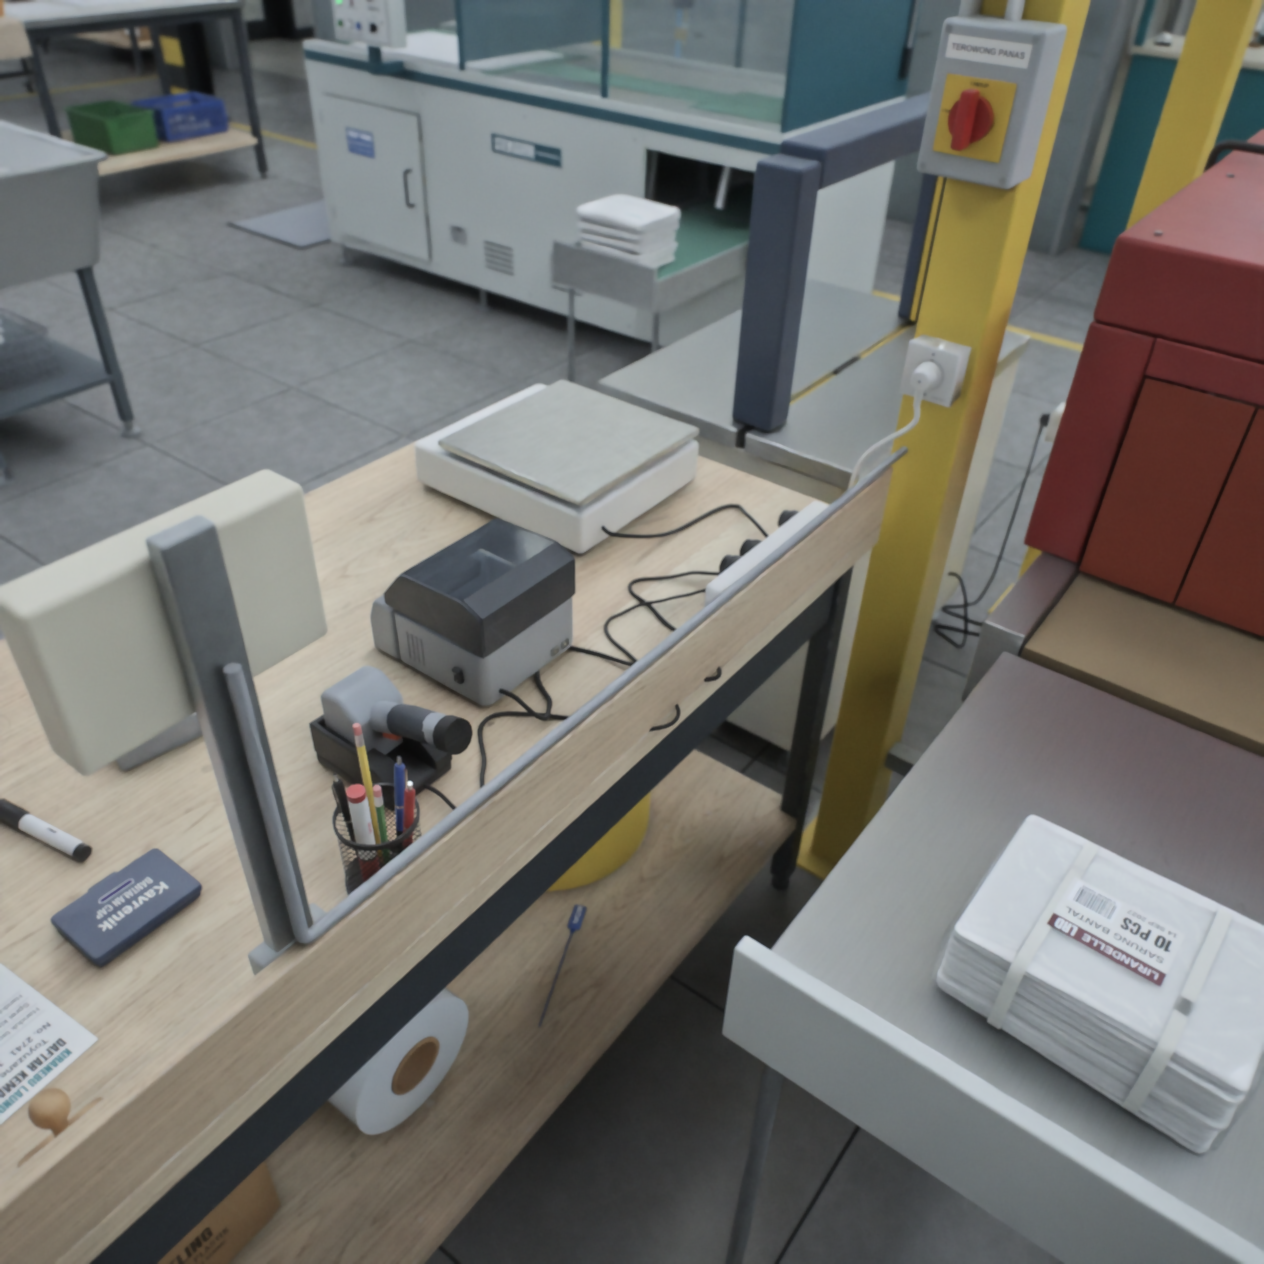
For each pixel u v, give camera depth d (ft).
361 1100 4.539
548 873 4.095
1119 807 3.891
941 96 4.168
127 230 17.417
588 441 5.275
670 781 6.775
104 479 10.978
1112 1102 2.976
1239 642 4.696
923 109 6.605
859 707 6.323
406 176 14.665
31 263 10.045
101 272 15.818
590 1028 5.366
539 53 14.974
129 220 17.840
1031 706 4.329
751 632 4.545
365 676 3.755
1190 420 4.421
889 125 6.230
